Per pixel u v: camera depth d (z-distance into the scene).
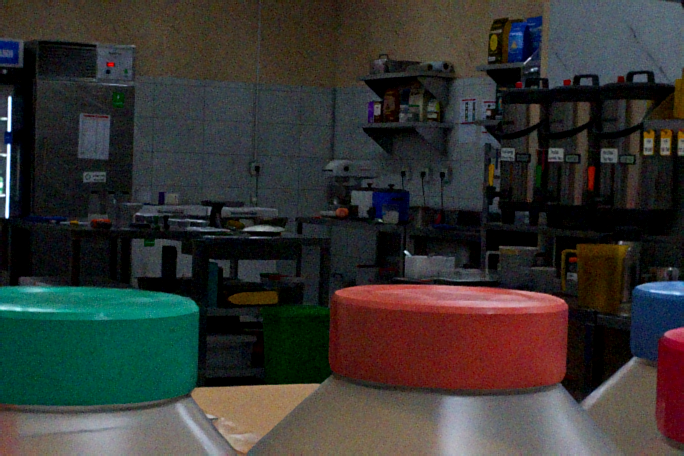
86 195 9.980
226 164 11.292
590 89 4.855
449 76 10.086
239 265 10.640
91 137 9.974
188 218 8.355
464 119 9.986
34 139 9.821
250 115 11.362
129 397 0.361
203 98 11.178
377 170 10.650
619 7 5.054
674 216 4.793
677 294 0.472
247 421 1.378
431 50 10.387
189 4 11.092
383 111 10.504
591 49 5.191
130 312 0.361
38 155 9.815
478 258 8.872
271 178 11.470
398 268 10.762
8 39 9.815
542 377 0.415
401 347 0.407
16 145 9.882
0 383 0.355
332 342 0.431
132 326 0.360
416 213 9.346
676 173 4.786
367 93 11.206
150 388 0.365
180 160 11.121
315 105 11.609
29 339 0.354
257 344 7.685
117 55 10.036
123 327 0.360
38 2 10.570
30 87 9.911
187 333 0.378
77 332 0.354
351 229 11.413
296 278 7.551
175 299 0.389
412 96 10.375
